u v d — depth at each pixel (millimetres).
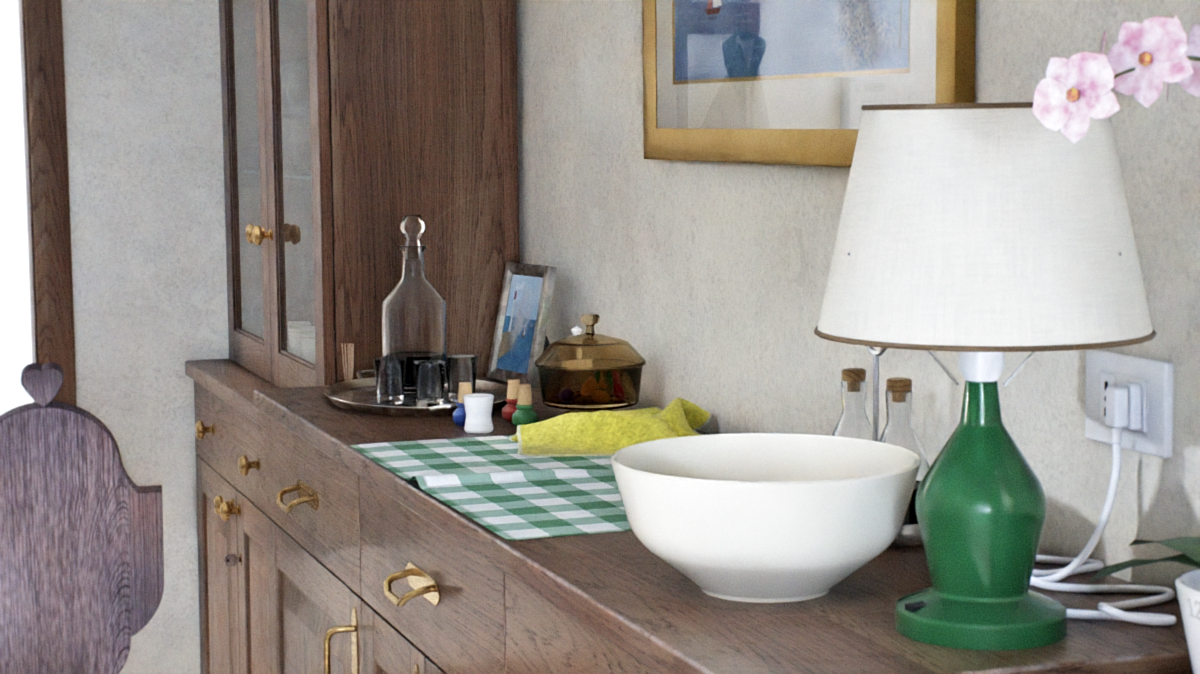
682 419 2588
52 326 3984
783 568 1683
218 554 3875
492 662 2079
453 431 2696
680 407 2600
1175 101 1739
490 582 2074
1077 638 1613
